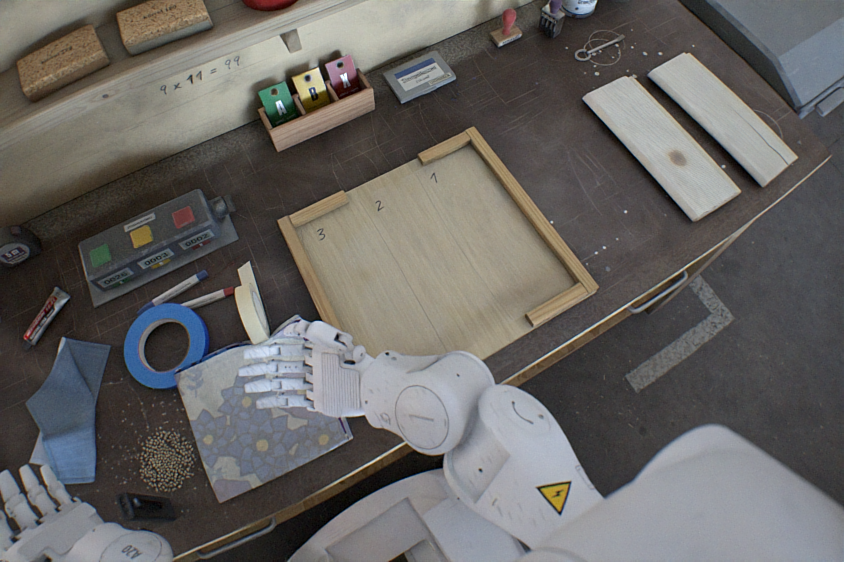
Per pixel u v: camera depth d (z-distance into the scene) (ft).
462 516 3.732
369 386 1.868
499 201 3.092
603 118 3.363
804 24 3.747
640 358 5.457
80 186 3.189
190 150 3.396
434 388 1.697
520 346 2.701
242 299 2.578
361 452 2.470
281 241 3.045
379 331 2.722
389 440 2.494
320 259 2.937
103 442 2.491
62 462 2.374
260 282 2.921
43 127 2.250
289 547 4.641
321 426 2.520
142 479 2.402
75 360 2.707
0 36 2.261
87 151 3.024
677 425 5.079
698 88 3.442
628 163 3.248
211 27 2.476
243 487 2.373
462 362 1.887
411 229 3.014
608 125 3.339
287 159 3.338
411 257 2.926
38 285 2.937
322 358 2.076
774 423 4.980
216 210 2.992
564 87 3.575
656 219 3.046
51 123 2.258
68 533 1.839
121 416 2.564
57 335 2.783
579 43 3.780
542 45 3.781
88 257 2.805
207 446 2.473
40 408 2.541
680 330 5.587
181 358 2.718
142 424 2.545
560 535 0.687
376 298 2.812
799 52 3.619
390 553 3.814
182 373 2.581
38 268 2.993
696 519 0.607
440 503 3.786
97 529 1.764
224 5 2.552
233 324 2.805
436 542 3.847
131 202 3.210
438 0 3.515
